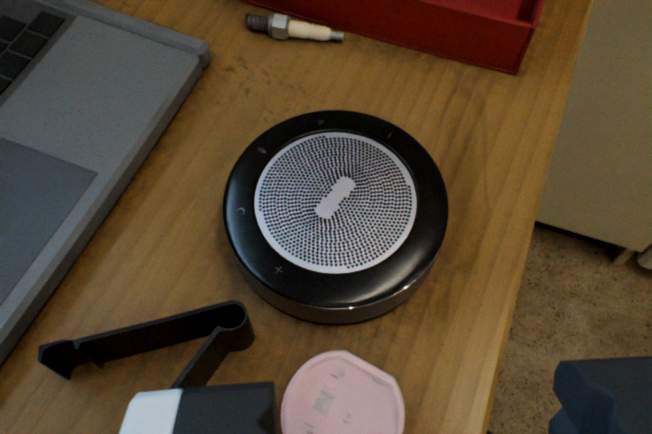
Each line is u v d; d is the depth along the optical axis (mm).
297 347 327
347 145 348
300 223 323
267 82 415
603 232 1049
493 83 412
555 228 1177
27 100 384
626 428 57
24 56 400
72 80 391
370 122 354
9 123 375
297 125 353
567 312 1111
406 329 331
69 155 364
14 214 346
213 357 307
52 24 411
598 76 780
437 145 389
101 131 373
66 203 349
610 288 1132
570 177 958
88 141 369
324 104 405
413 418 310
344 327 332
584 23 436
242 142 391
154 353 327
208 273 348
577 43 427
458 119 398
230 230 322
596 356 1074
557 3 444
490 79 413
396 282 307
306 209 326
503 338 330
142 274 348
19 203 349
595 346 1082
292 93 410
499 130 394
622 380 63
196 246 356
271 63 423
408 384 318
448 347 327
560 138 894
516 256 351
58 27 411
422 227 320
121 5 448
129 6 448
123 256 354
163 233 361
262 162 341
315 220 323
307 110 403
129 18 416
